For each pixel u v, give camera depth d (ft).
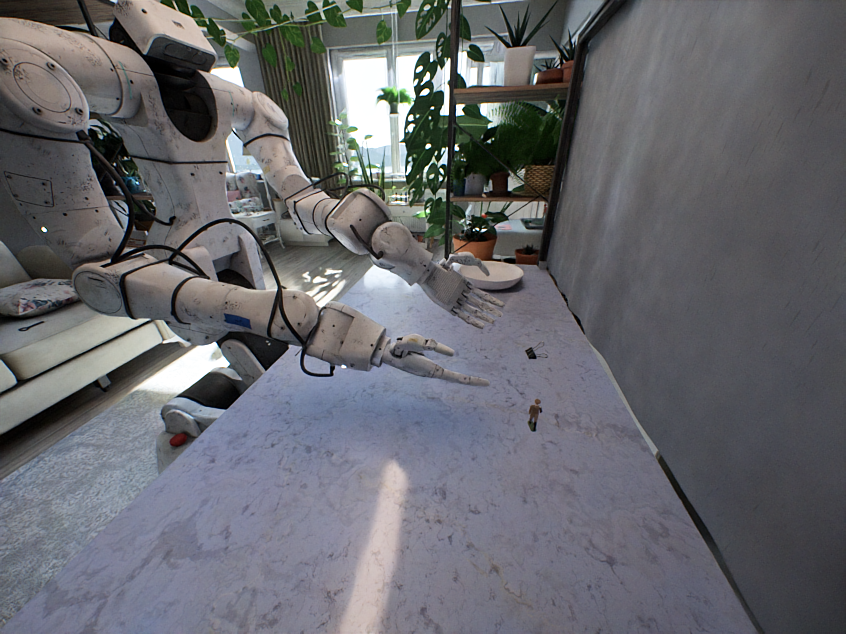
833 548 0.794
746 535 1.042
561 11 11.178
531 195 4.951
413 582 1.071
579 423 1.696
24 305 4.782
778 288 1.004
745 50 1.193
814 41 0.944
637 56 2.045
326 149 13.738
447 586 1.060
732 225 1.182
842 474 0.788
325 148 13.709
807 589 0.846
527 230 7.916
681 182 1.508
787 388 0.951
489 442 1.591
